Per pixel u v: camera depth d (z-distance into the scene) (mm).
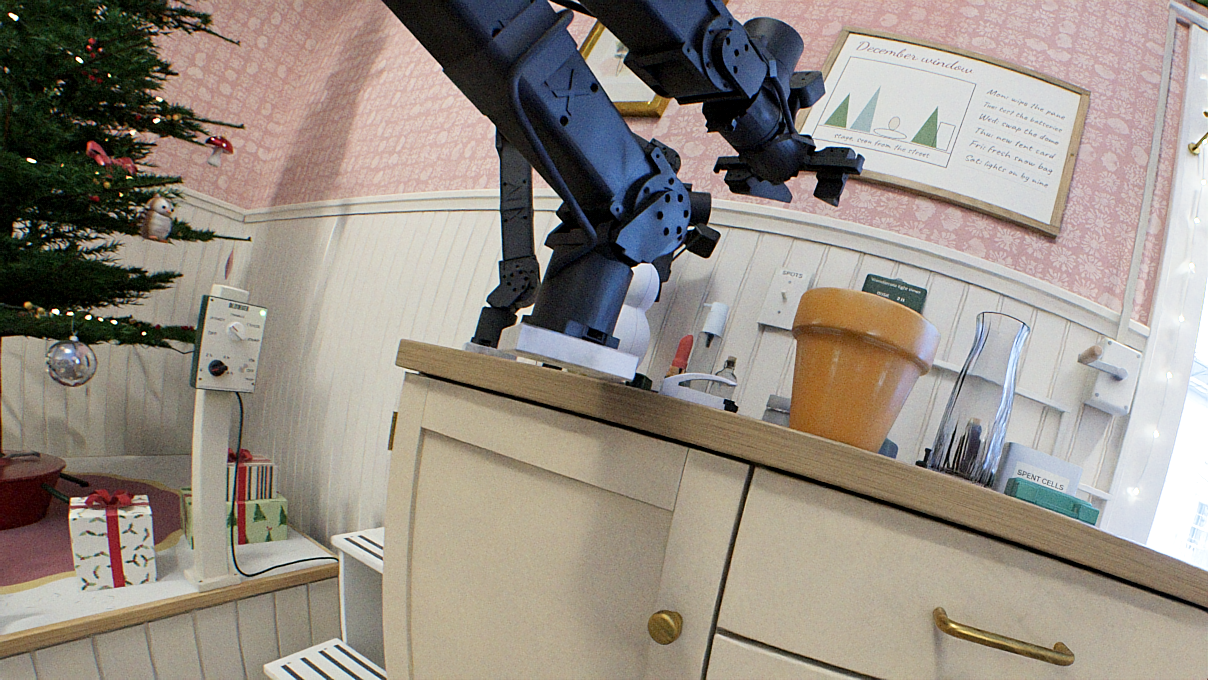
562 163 192
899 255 781
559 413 372
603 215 235
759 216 765
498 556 400
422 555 402
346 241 749
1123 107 720
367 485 858
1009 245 783
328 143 685
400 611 404
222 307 340
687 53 207
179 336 359
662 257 586
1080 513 514
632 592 403
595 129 188
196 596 397
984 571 389
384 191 733
